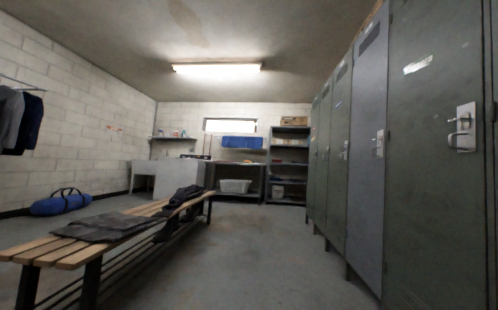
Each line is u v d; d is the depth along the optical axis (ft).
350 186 3.034
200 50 5.936
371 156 2.498
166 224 3.739
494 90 1.179
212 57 6.296
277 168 10.089
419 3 1.864
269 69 6.899
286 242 4.365
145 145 10.532
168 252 3.614
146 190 10.284
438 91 1.574
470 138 1.292
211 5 4.219
